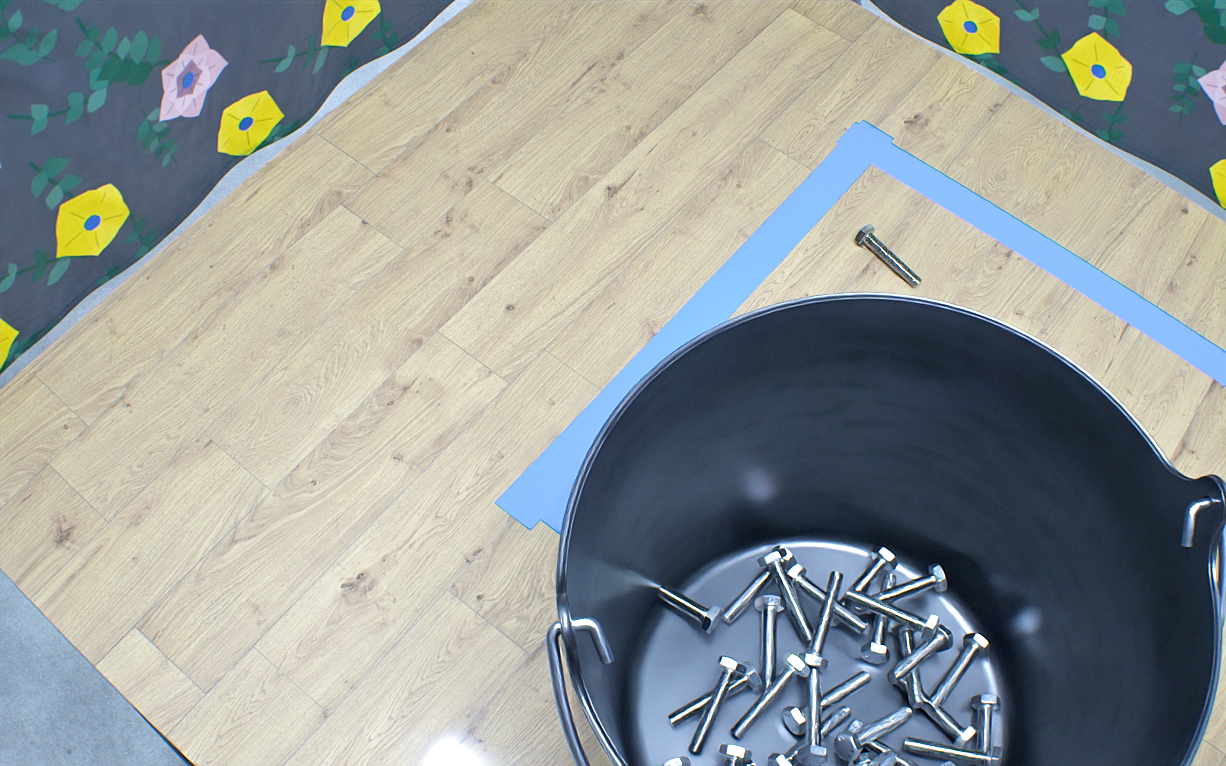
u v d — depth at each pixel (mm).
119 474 854
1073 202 1042
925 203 1029
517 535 851
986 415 733
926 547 831
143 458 862
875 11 2316
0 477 845
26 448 859
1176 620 638
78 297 924
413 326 935
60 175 836
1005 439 736
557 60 1091
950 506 795
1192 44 961
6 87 752
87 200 871
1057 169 1061
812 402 749
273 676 785
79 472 852
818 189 1029
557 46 1100
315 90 1026
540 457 883
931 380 731
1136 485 674
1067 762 692
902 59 1120
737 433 748
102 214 891
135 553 823
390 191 1002
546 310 950
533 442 889
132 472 856
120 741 1513
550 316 947
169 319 925
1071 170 1062
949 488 786
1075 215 1034
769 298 968
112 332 916
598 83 1079
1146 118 1040
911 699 777
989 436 742
